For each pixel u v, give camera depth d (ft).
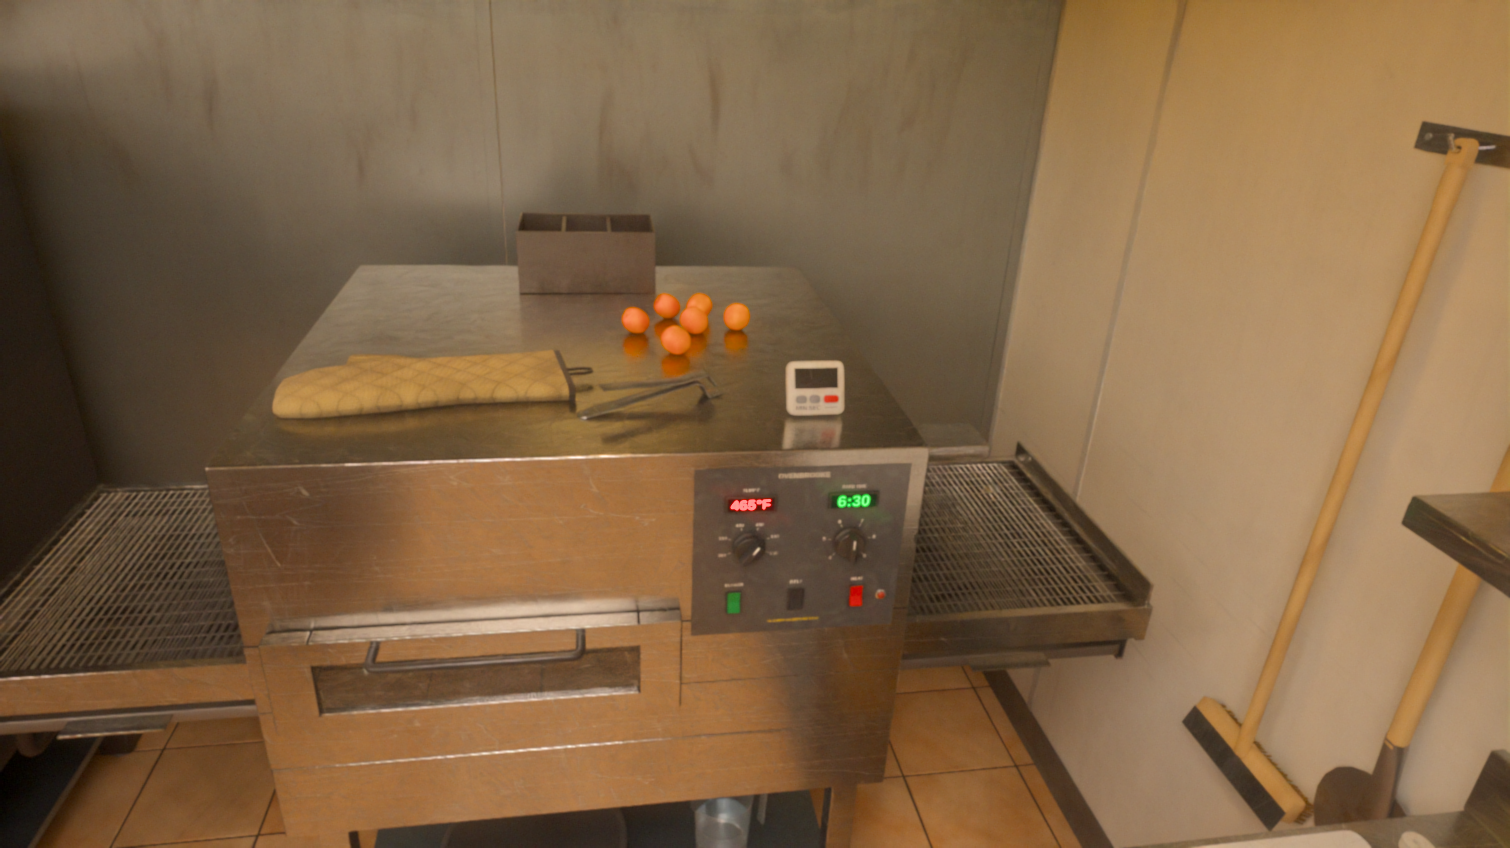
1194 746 5.978
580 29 6.878
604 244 5.941
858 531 4.379
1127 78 6.526
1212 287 5.689
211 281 7.197
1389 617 4.474
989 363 8.606
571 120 7.132
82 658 5.014
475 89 6.932
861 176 7.679
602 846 6.053
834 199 7.723
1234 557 5.555
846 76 7.326
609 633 4.301
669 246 7.667
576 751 4.688
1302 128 4.940
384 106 6.880
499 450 4.020
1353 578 4.682
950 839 7.359
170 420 7.596
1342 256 4.698
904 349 8.405
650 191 7.453
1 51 6.353
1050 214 7.669
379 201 7.152
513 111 7.038
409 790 4.620
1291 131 5.017
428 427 4.185
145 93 6.596
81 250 6.955
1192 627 5.967
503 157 7.164
